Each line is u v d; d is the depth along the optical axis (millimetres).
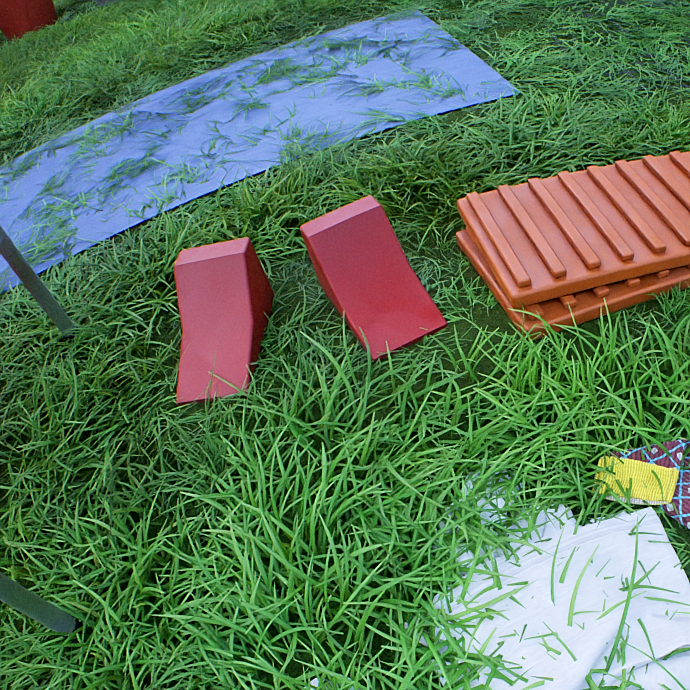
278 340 726
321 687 490
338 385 668
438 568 581
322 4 1297
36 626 567
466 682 509
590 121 902
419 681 536
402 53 1108
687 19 1197
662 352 691
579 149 865
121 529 589
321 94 1049
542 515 609
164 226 855
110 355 704
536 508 617
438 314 731
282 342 723
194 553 552
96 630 535
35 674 545
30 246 895
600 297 719
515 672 524
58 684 538
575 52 1078
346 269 709
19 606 484
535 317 700
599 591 555
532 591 549
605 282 710
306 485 588
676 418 654
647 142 886
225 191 911
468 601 555
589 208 738
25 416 707
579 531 584
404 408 657
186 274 681
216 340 705
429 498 586
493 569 560
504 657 529
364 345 712
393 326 720
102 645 548
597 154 875
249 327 706
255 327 715
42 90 1234
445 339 727
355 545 572
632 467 625
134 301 790
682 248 715
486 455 625
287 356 723
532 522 592
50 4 1603
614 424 625
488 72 1053
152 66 1230
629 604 540
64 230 905
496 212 754
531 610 541
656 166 782
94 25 1463
